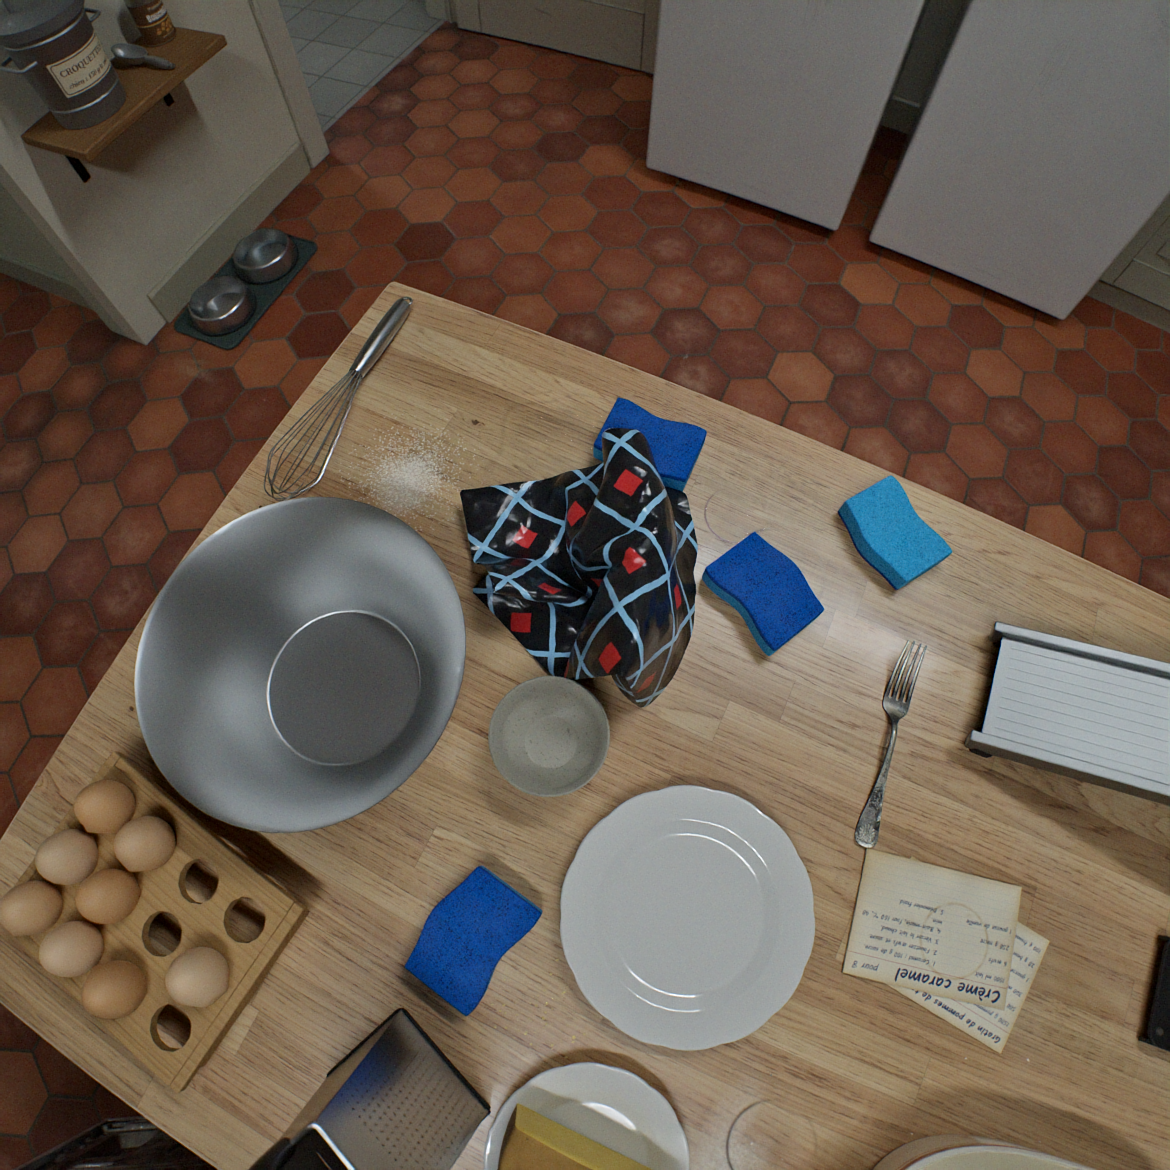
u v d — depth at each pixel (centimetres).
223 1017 48.0
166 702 51.7
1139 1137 46.5
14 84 115.7
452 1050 50.8
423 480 70.0
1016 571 65.9
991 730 57.3
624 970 52.2
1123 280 170.3
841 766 59.1
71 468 162.0
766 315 177.3
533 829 57.5
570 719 60.0
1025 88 129.5
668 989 51.8
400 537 55.9
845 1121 48.3
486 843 57.0
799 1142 47.8
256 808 48.8
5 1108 108.7
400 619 62.8
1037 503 156.1
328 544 59.1
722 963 52.5
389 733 60.3
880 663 62.6
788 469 70.4
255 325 178.0
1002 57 126.6
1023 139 138.8
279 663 62.7
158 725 50.0
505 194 195.8
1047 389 169.0
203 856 52.7
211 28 148.8
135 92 124.8
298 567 60.2
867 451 161.4
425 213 193.2
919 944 53.0
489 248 187.1
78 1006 51.4
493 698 61.7
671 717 61.0
